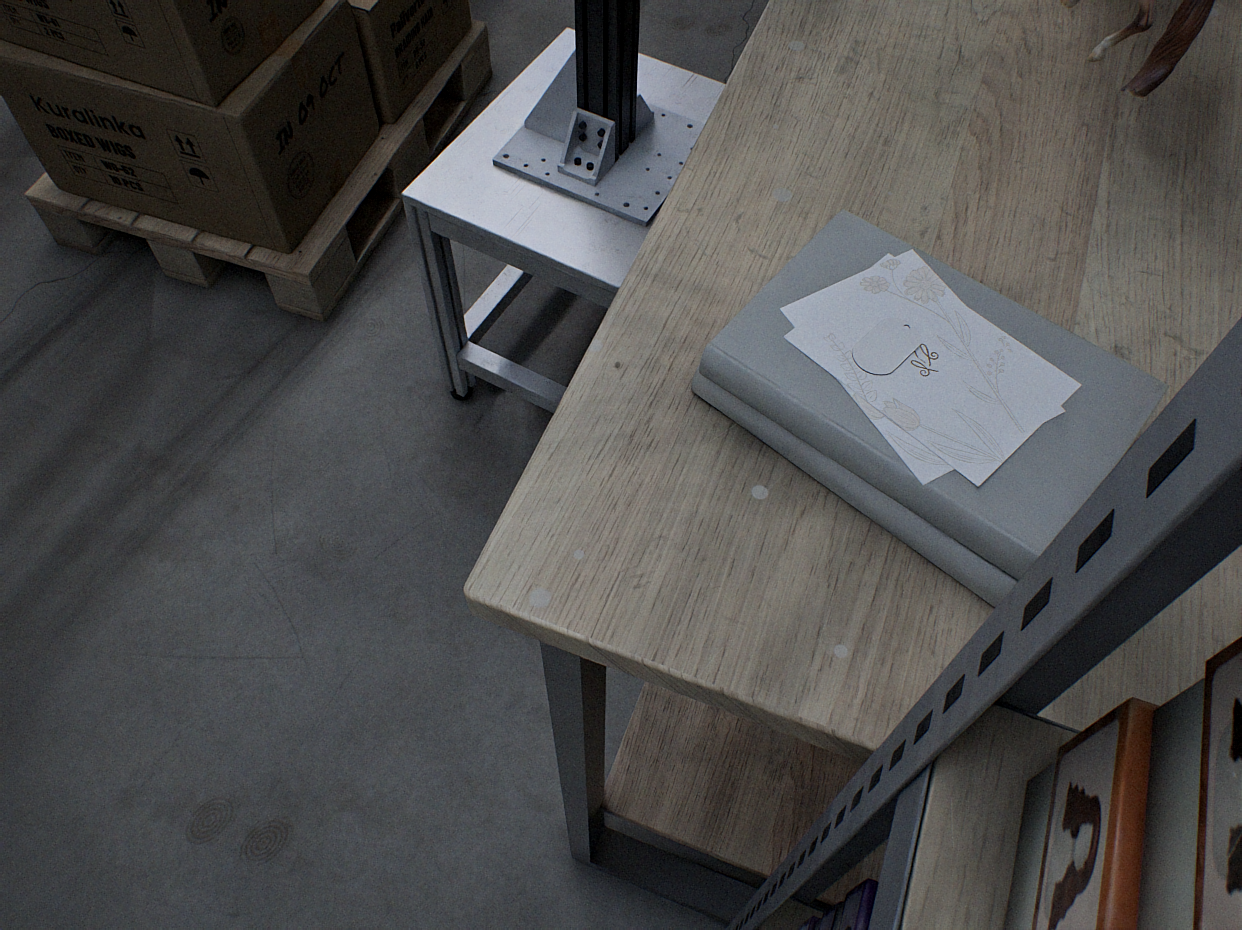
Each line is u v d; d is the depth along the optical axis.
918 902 0.325
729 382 0.603
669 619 0.559
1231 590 0.574
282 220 1.677
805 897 0.751
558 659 0.672
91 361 1.764
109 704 1.420
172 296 1.851
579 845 1.212
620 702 1.430
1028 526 0.535
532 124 1.384
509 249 1.308
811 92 0.822
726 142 0.786
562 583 0.571
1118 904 0.247
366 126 1.856
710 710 1.222
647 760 1.187
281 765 1.375
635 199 1.319
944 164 0.775
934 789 0.345
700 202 0.748
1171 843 0.239
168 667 1.451
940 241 0.728
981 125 0.801
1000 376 0.586
